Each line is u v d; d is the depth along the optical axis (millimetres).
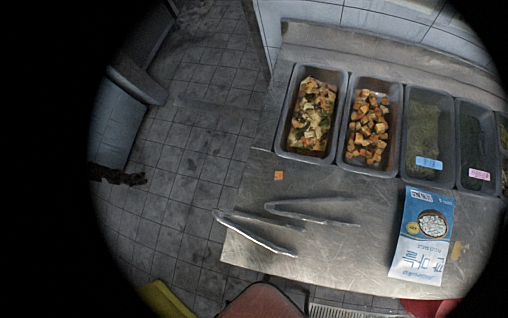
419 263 405
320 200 469
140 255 1226
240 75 1574
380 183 500
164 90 1473
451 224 426
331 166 513
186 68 1608
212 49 1654
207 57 1632
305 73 620
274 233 473
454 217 474
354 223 477
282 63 596
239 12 1769
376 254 457
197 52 1651
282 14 530
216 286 1184
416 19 445
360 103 602
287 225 459
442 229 419
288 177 507
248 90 1537
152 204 1320
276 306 765
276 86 575
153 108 1516
